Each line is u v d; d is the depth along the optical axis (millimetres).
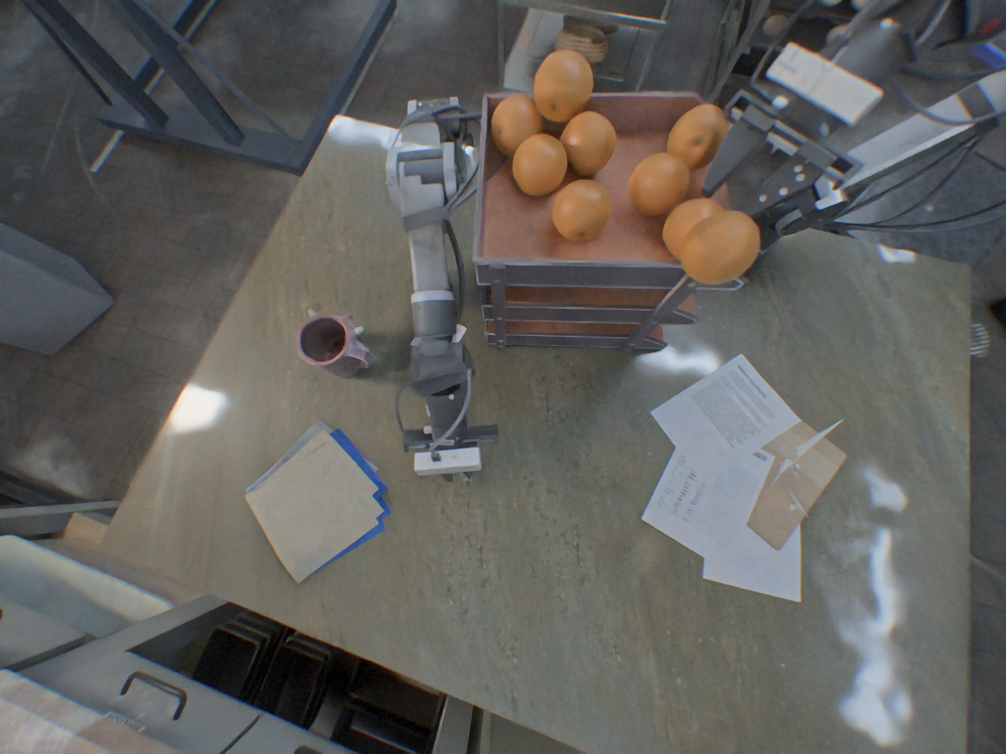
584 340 659
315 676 1045
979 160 1249
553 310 543
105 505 1388
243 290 753
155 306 1694
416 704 1036
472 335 709
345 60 2057
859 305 697
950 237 1178
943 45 344
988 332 1522
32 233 1826
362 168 823
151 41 1351
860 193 1255
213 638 946
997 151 1748
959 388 650
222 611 1028
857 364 668
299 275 758
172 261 1754
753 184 1749
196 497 649
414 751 1059
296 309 738
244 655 1026
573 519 617
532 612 583
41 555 1043
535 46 1693
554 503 625
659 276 439
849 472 620
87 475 1502
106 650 745
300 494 627
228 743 623
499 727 883
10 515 1112
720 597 579
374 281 748
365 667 1076
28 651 669
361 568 609
